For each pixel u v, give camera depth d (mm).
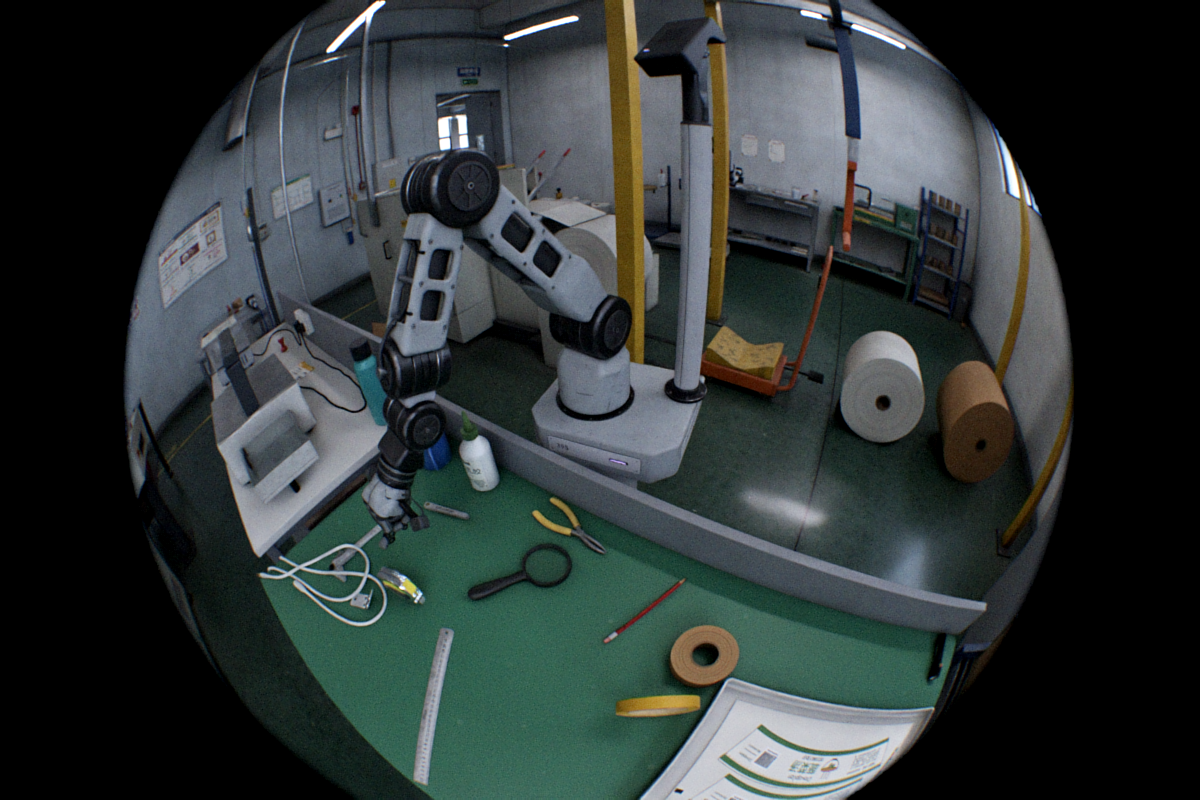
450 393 2440
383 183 4237
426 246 398
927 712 222
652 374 902
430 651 491
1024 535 944
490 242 466
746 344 2464
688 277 679
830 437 1949
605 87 4601
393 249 2645
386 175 4218
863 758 222
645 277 2622
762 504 1651
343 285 4443
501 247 478
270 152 2588
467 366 2687
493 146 5996
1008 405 1869
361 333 967
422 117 4338
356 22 1400
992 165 1577
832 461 1807
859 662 405
